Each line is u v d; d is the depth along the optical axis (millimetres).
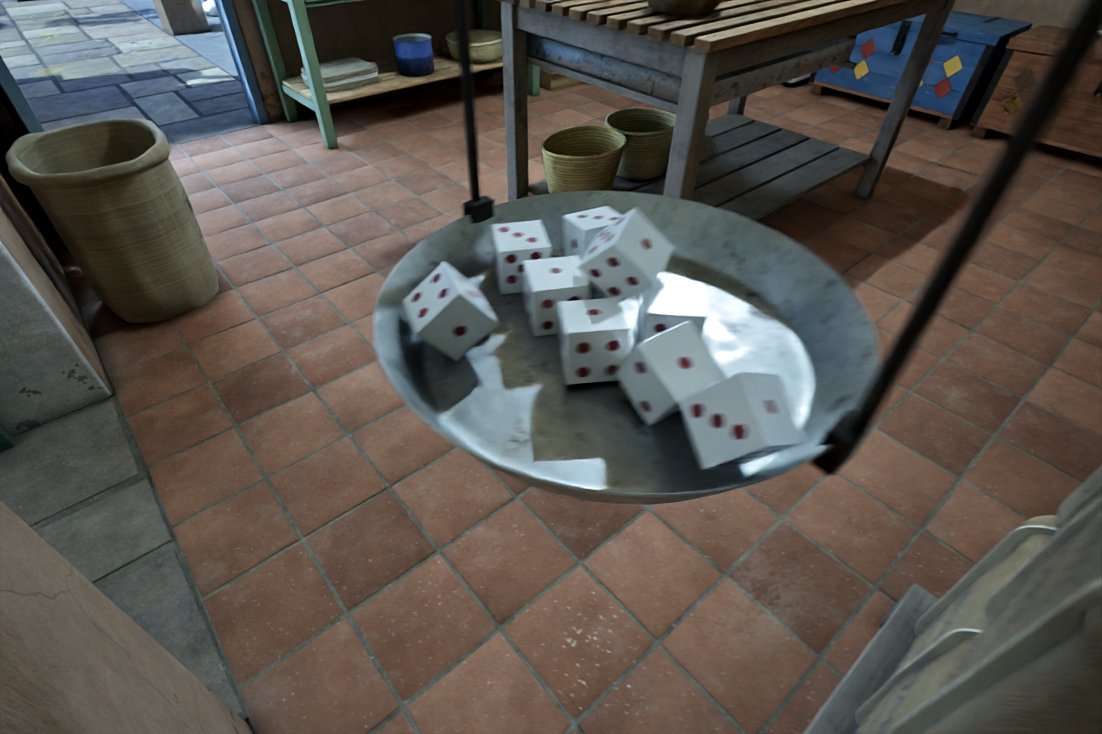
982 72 2943
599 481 404
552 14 1642
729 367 494
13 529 525
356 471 1406
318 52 3163
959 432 1511
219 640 1106
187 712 715
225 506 1329
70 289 1960
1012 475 1407
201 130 3102
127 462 1423
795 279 544
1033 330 1835
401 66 3082
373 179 2651
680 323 471
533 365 495
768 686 1048
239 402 1580
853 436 354
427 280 487
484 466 1421
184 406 1567
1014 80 2842
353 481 1383
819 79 3539
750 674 1063
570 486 338
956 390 1628
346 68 2980
